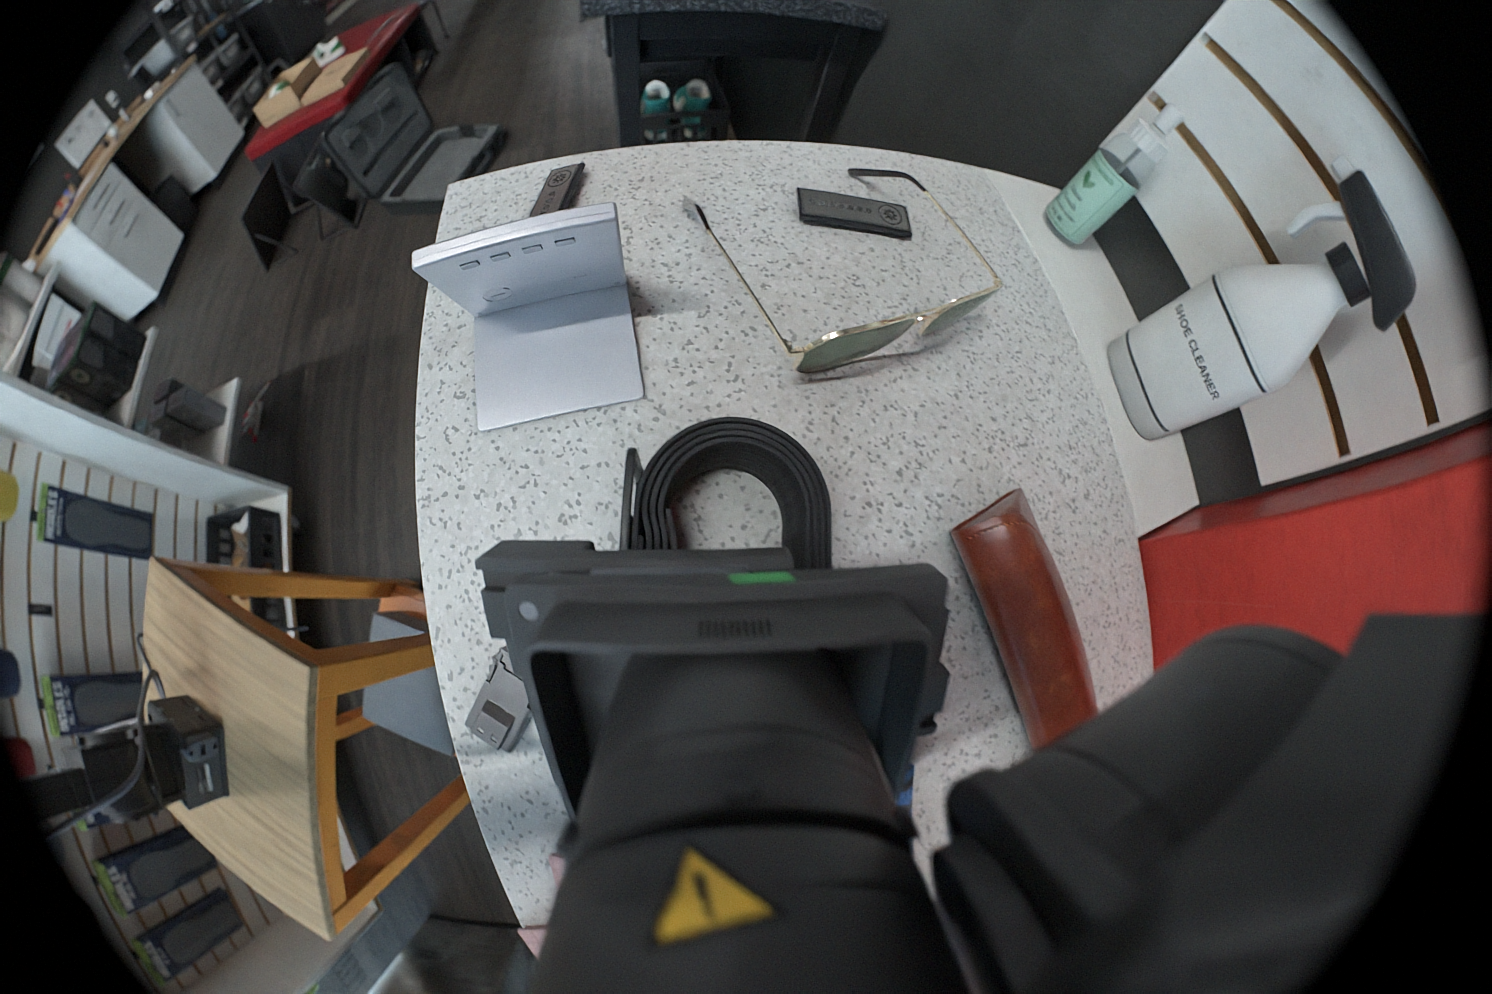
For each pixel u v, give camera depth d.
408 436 1.056
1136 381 0.225
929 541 0.202
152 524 0.478
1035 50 0.242
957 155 0.426
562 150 1.340
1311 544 0.096
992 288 0.182
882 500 0.204
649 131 1.058
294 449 0.993
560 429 0.193
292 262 1.120
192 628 0.241
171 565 0.264
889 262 0.237
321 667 0.285
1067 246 0.275
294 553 0.932
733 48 0.500
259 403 0.992
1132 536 0.221
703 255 0.222
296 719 0.253
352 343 1.088
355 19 1.712
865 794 0.051
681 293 0.215
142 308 0.944
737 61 1.056
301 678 0.263
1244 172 0.114
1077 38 0.191
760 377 0.209
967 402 0.222
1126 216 0.246
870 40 0.472
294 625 0.775
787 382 0.211
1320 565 0.089
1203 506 0.237
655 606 0.093
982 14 0.269
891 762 0.093
